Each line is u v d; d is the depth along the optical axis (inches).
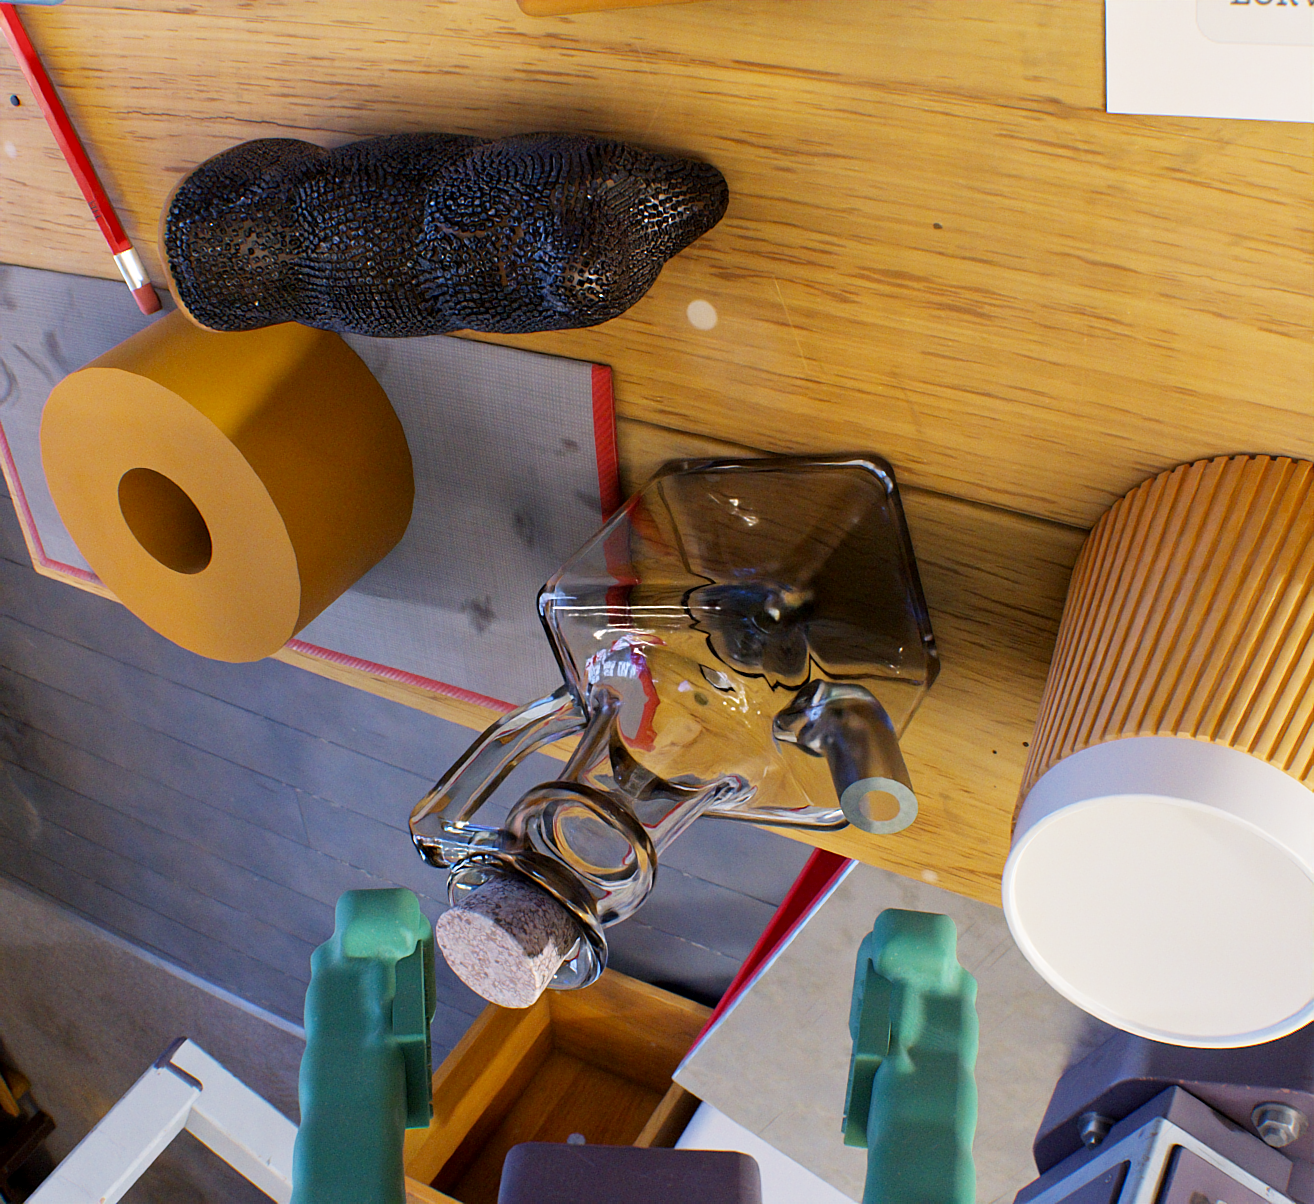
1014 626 16.16
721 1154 7.08
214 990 111.92
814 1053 34.39
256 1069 117.09
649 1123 72.17
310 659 22.78
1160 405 13.88
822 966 32.40
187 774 94.83
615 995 80.28
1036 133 12.98
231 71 16.97
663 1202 6.76
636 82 14.60
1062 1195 27.43
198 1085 22.91
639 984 79.29
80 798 104.75
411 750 81.07
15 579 91.91
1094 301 13.62
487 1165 80.48
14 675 99.24
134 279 19.33
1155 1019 12.32
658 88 14.53
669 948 80.05
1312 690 11.49
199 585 18.71
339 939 10.69
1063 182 13.12
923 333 14.69
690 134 14.66
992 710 16.96
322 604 18.67
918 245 14.13
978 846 18.27
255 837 95.08
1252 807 10.73
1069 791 11.52
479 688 20.93
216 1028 116.33
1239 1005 11.77
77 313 20.69
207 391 16.98
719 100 14.29
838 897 30.85
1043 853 11.88
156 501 19.14
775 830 19.89
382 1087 9.48
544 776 76.69
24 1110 157.46
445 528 19.47
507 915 12.30
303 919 98.26
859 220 14.32
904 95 13.37
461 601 20.14
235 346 17.62
